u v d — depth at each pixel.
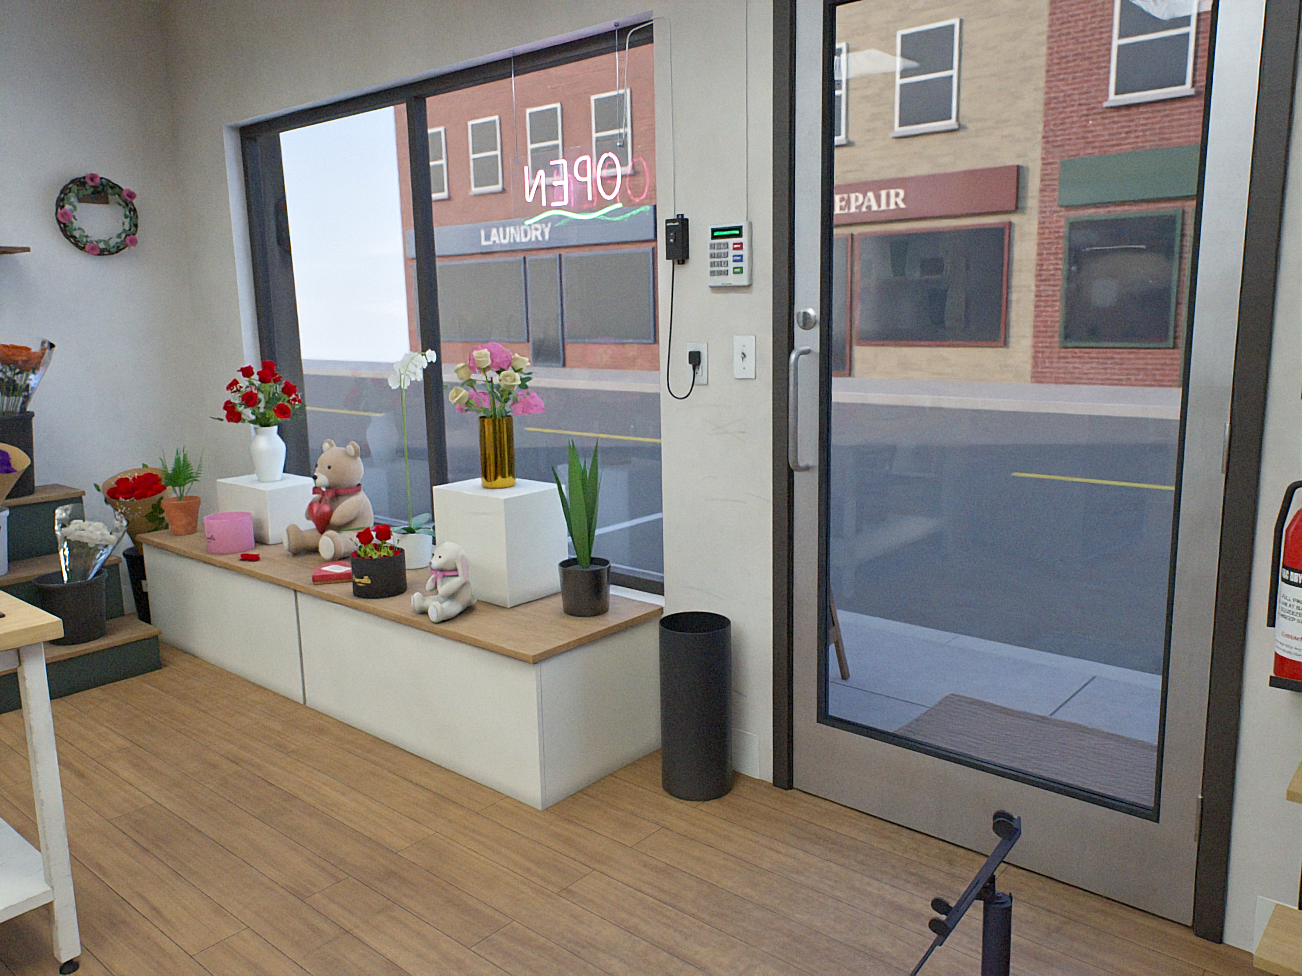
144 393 4.626
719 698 2.746
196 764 3.089
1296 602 1.858
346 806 2.803
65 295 4.343
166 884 2.448
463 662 2.881
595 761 2.894
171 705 3.558
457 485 3.232
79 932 2.271
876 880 2.387
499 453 3.135
